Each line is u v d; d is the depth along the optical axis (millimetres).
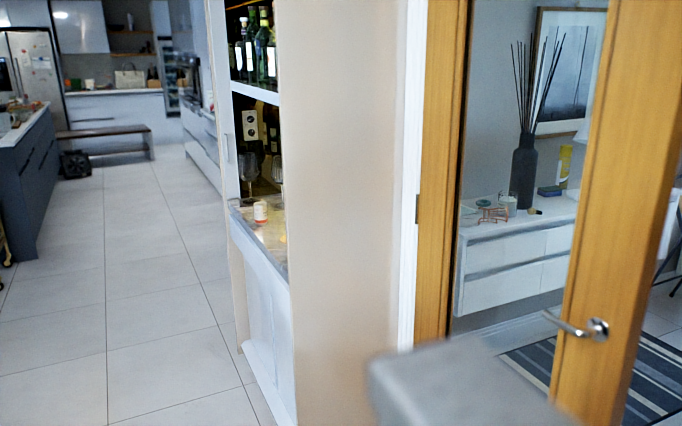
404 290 1679
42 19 6944
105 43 7593
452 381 393
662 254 2470
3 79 6936
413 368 409
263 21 1788
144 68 8222
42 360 2599
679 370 2450
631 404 2226
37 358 2617
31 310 3093
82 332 2849
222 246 4035
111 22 7837
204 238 4205
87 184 5886
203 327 2884
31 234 3768
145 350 2674
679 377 2400
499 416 356
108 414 2213
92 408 2251
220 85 2152
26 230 3745
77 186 5807
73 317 3007
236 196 2332
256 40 1795
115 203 5166
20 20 6843
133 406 2260
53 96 7178
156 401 2290
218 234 4290
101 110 7612
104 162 6982
